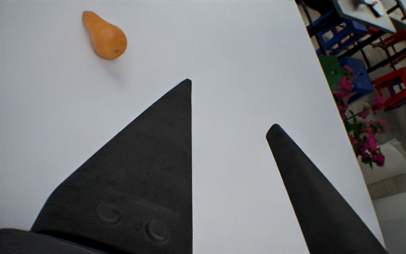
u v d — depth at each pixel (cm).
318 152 89.9
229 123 74.8
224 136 72.3
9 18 54.2
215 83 77.1
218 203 64.6
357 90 213.6
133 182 6.4
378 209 189.0
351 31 250.6
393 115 333.7
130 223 5.5
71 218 5.0
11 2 55.4
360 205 92.1
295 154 14.4
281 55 97.8
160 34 73.0
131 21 69.7
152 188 6.6
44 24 57.8
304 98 96.1
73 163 51.8
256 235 67.0
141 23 71.1
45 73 54.7
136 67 65.8
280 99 89.3
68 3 62.4
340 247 9.6
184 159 8.5
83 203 5.4
